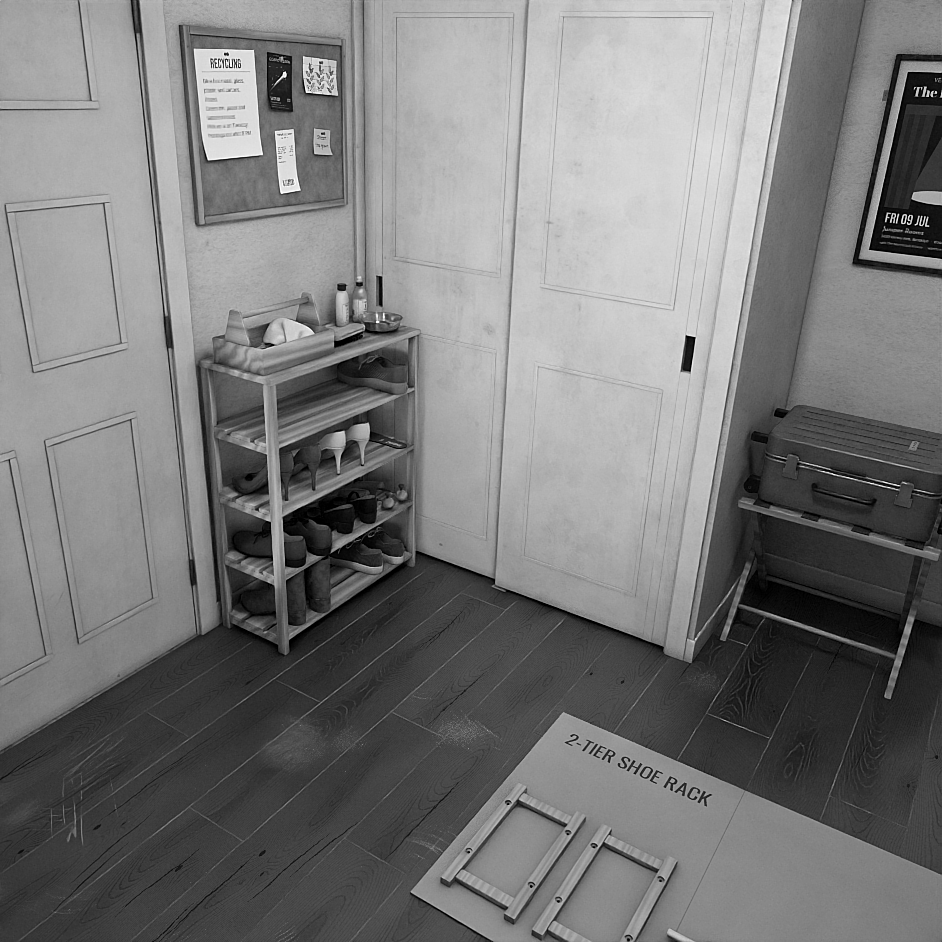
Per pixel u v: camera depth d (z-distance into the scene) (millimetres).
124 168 2234
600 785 2326
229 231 2569
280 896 1982
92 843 2096
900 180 2727
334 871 2050
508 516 3079
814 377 3067
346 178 2908
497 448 3052
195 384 2586
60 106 2048
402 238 2986
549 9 2430
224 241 2563
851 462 2573
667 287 2502
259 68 2498
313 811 2213
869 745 2519
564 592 3052
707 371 2509
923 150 2669
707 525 2664
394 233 2995
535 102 2539
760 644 2957
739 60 2211
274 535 2635
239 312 2428
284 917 1933
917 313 2828
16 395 2140
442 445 3182
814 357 3045
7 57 1926
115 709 2533
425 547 3391
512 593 3189
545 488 2955
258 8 2458
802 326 3034
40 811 2179
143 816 2177
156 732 2453
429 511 3320
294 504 2667
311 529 2902
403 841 2138
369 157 2953
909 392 2916
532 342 2800
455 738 2478
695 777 2366
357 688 2662
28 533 2256
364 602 3097
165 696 2594
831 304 2960
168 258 2395
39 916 1912
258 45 2475
